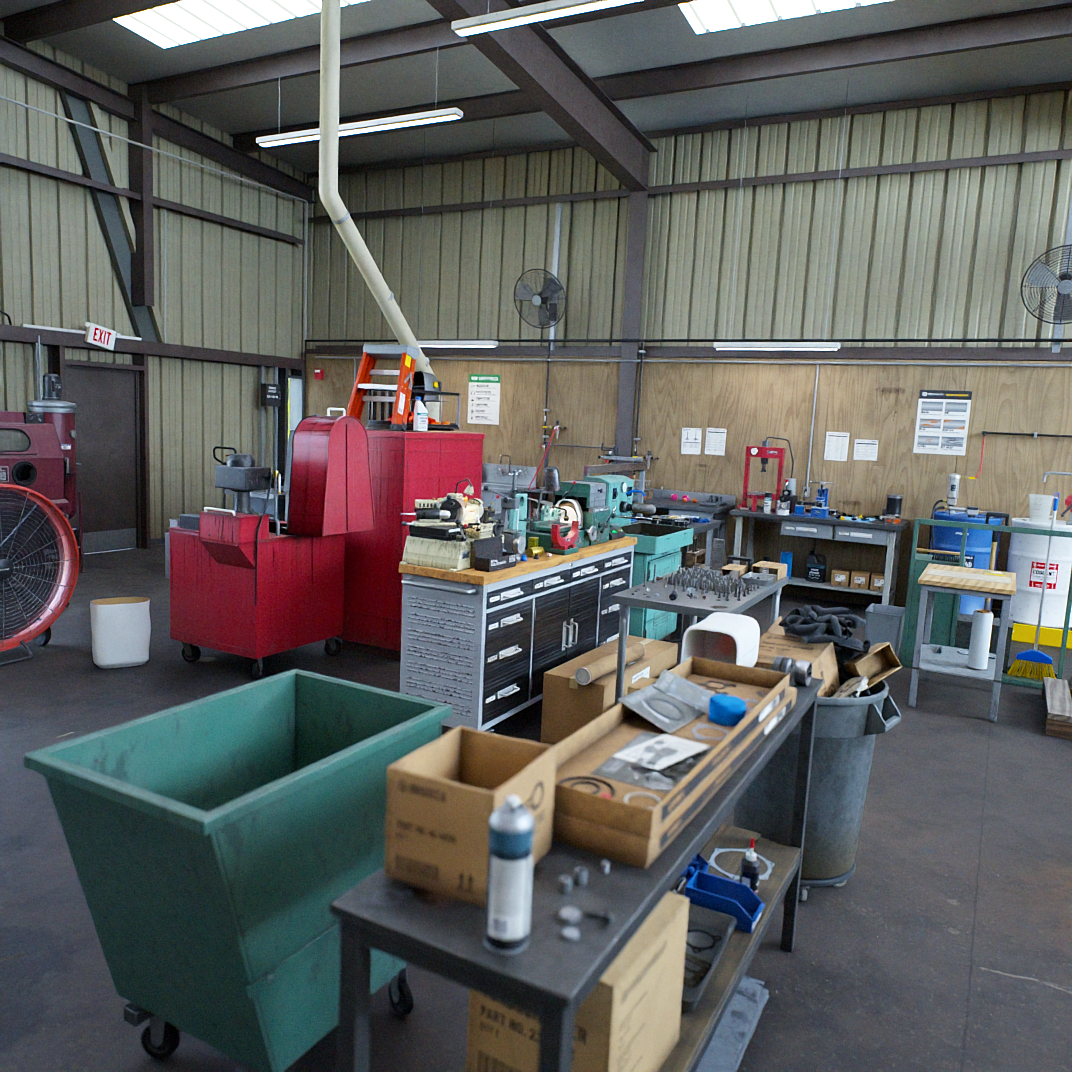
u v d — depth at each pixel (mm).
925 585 5454
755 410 9111
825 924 3055
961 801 4147
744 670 2483
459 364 10810
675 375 9491
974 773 4503
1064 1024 2588
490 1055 1733
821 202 8792
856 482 8698
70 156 9019
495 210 10592
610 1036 1580
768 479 9115
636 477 9823
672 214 9540
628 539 5746
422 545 4382
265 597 5385
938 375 8252
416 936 1314
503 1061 1717
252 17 7847
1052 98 7784
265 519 5316
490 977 1252
